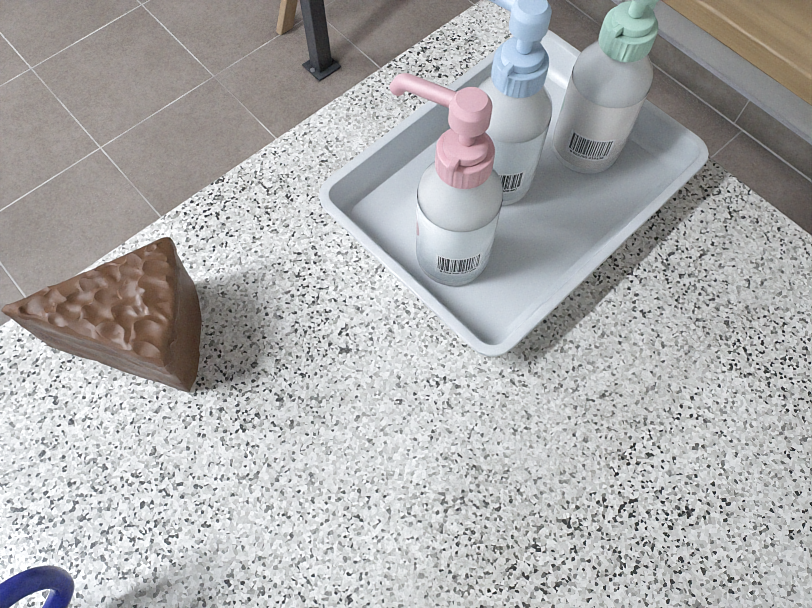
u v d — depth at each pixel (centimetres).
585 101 46.6
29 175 161.6
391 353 47.6
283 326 48.5
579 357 47.5
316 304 49.1
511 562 42.1
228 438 45.2
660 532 42.8
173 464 44.5
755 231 51.6
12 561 42.1
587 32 179.7
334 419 45.7
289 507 43.4
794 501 43.6
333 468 44.4
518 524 43.0
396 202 52.1
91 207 158.0
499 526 43.0
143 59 176.0
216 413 45.9
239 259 50.6
